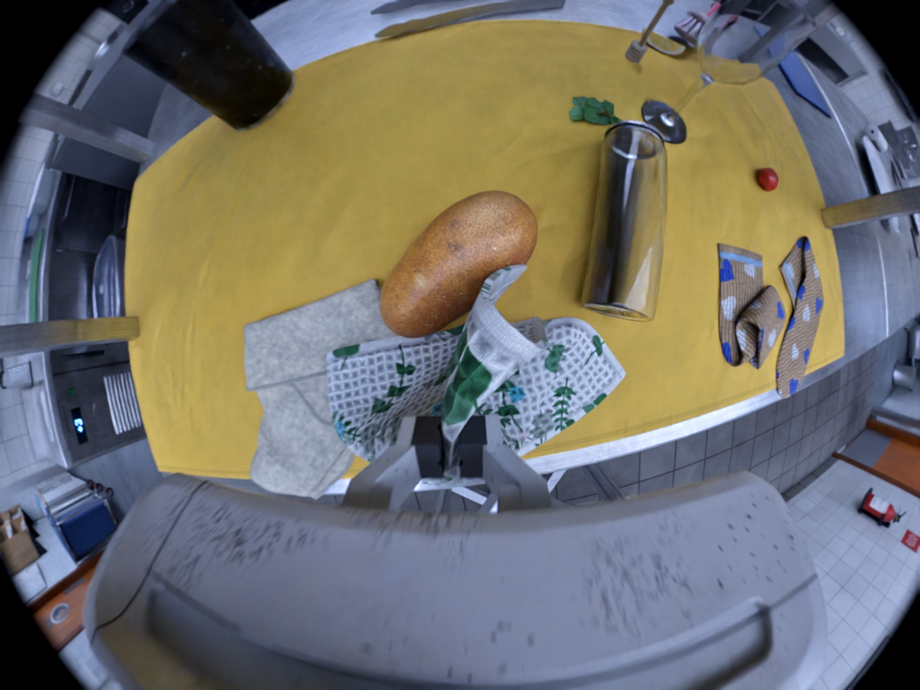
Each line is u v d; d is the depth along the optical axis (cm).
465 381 9.5
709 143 21.4
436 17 19.6
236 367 25.8
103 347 64.8
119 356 73.9
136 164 48.4
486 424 10.3
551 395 24.6
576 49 20.8
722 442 115.6
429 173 23.3
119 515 147.5
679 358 24.1
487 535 5.8
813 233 21.3
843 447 112.3
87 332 16.7
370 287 22.9
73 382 46.9
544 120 22.3
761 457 115.7
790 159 20.2
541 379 22.6
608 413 24.9
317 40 21.3
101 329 19.1
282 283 24.7
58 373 39.8
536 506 7.2
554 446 25.4
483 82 22.0
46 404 32.4
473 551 5.5
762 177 19.9
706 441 115.8
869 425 103.9
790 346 22.9
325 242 24.2
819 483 100.9
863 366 104.5
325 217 23.9
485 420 10.9
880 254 19.3
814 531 73.6
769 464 116.0
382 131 22.9
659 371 24.4
